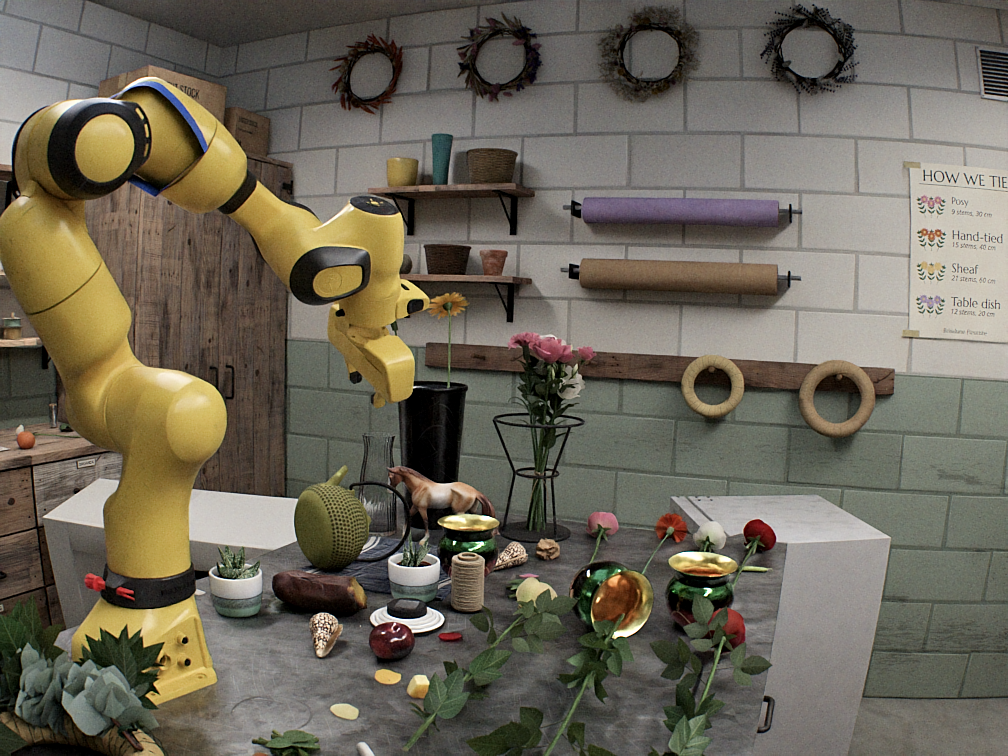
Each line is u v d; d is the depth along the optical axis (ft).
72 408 2.800
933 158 7.938
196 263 9.015
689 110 8.876
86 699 2.104
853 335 8.389
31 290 2.368
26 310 2.436
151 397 2.700
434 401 5.341
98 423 2.805
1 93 7.441
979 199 7.756
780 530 6.135
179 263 8.737
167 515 2.858
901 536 8.276
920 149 7.984
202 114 2.749
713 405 8.734
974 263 7.830
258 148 10.421
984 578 7.911
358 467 10.608
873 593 5.852
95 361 2.605
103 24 8.794
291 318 10.864
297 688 2.978
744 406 8.854
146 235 8.185
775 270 8.275
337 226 3.426
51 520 6.339
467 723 2.805
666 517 5.353
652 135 9.049
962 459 7.995
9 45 7.394
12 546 6.487
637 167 9.130
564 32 9.335
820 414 8.562
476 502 5.090
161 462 2.727
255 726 2.621
